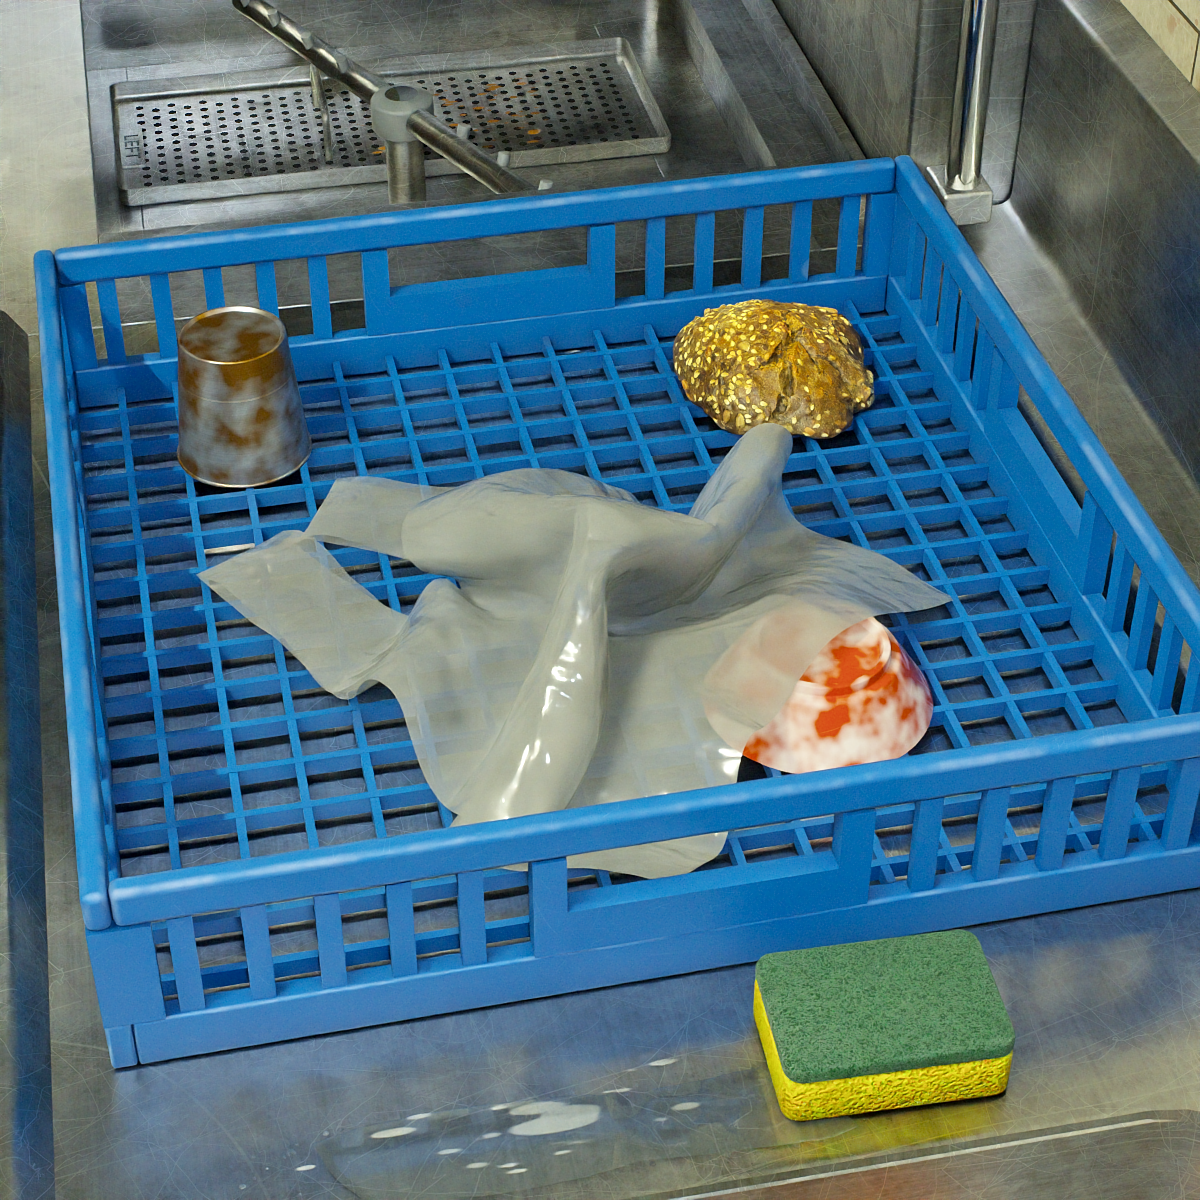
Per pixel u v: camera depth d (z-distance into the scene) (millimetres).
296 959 1014
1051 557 1216
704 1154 949
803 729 1100
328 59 1789
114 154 1845
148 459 1317
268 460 1272
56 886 1064
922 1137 955
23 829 1074
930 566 1228
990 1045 951
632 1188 936
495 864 956
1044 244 1445
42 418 1348
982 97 1406
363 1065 984
